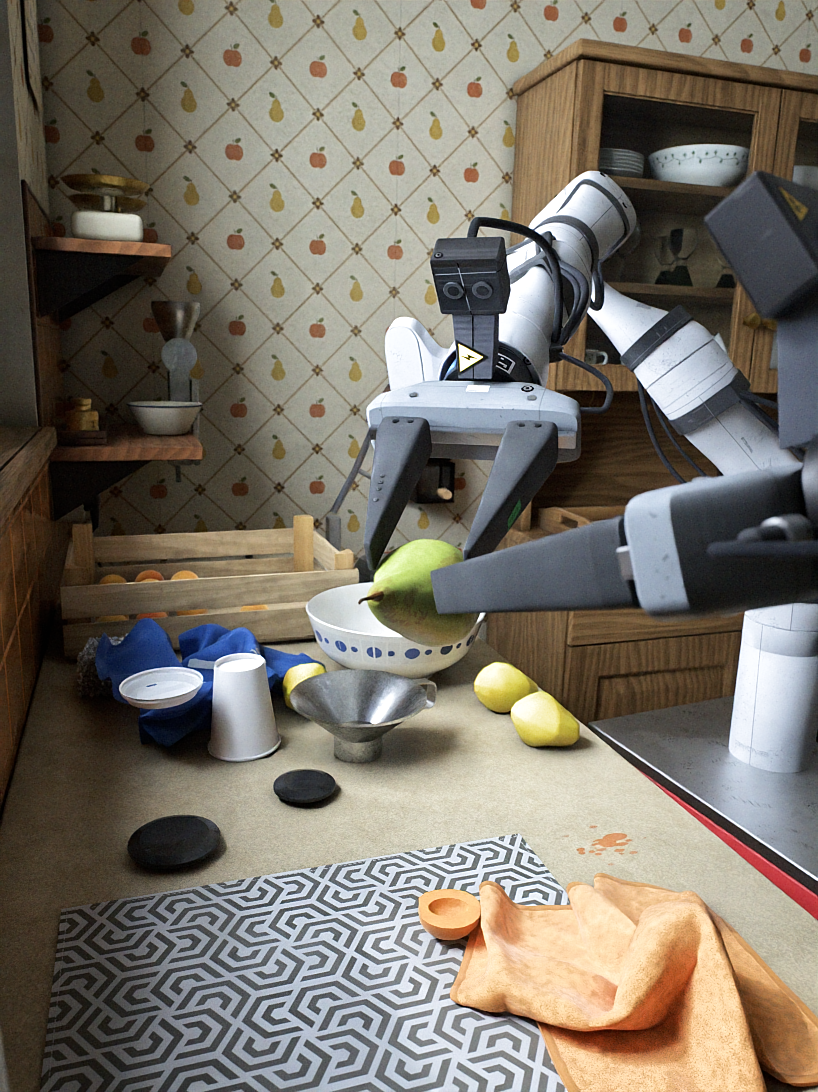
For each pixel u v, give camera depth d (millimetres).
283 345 1854
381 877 660
